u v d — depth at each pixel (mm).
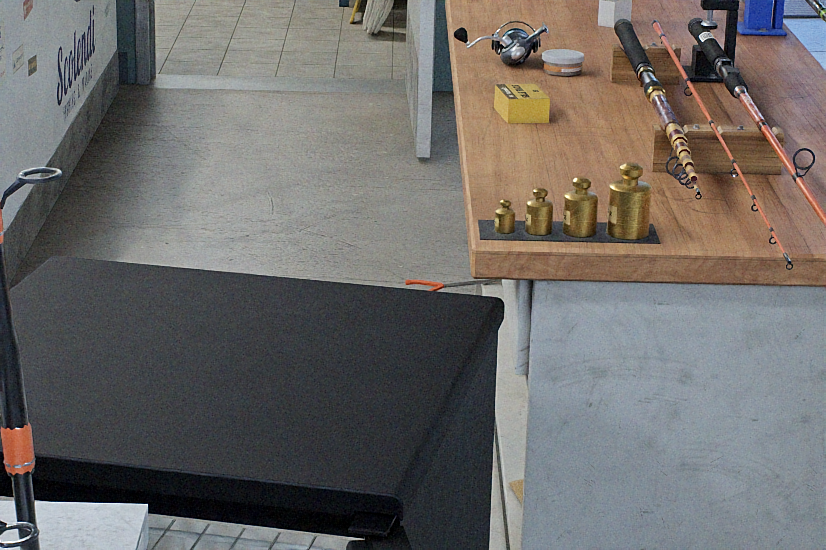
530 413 2438
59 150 5584
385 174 5883
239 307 2169
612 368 2420
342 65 7164
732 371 2422
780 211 2504
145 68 6830
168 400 1919
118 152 6035
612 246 2354
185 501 1794
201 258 5115
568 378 2424
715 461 2459
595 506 2478
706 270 2349
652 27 3538
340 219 5457
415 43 6142
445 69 6847
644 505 2478
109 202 5552
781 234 2415
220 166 5920
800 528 2489
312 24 7813
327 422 1878
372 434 1854
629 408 2437
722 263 2346
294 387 1958
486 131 2836
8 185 4873
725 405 2436
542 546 2495
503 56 3211
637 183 2372
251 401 1921
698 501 2476
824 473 2465
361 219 5462
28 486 836
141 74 6837
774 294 2391
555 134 2830
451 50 3368
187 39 7503
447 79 6858
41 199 5315
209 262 5087
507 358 3339
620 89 3094
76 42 5866
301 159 6013
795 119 2945
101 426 1856
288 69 7084
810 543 2495
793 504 2478
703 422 2443
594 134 2835
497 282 3702
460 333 2110
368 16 7587
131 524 885
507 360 3330
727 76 2922
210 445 1822
